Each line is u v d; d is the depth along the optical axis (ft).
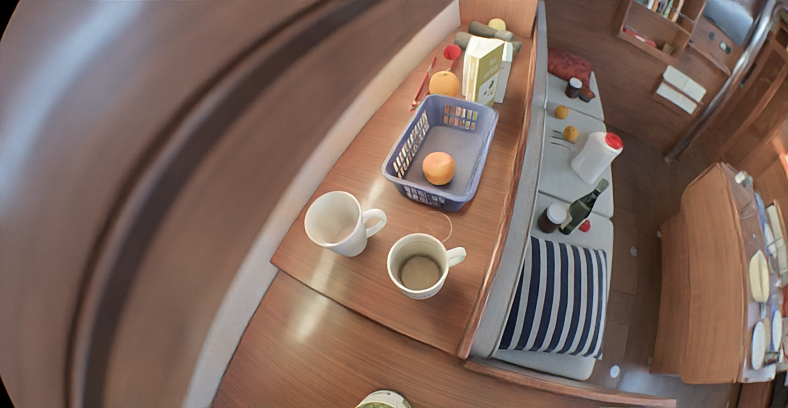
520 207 1.520
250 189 0.229
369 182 1.612
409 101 1.972
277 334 1.295
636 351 2.906
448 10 2.373
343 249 1.171
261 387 1.129
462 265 1.301
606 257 2.295
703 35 1.839
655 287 3.377
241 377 1.155
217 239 0.202
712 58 1.883
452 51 2.117
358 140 1.806
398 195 1.545
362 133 1.838
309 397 1.106
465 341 1.025
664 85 3.483
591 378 2.907
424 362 1.176
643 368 2.698
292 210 1.505
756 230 1.297
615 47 3.705
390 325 1.186
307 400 1.097
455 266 1.302
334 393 1.118
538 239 2.501
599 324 1.893
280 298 1.405
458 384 1.099
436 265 1.278
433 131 1.765
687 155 4.776
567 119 3.662
